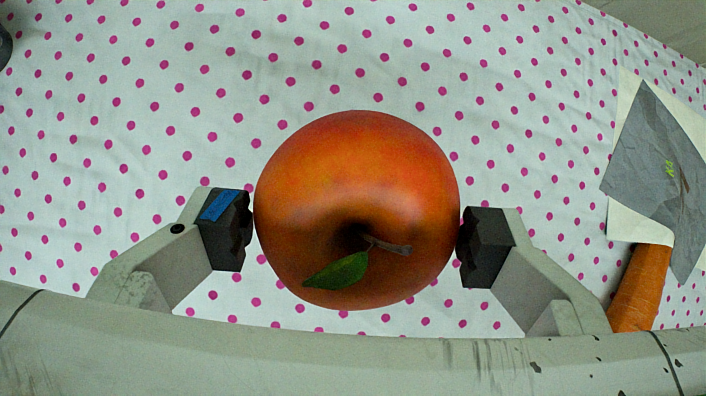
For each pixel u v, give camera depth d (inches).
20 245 11.29
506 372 1.98
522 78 13.95
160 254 2.99
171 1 11.86
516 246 3.34
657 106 15.06
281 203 3.35
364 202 3.30
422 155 3.41
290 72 12.64
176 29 11.96
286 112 12.68
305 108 12.77
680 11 21.38
